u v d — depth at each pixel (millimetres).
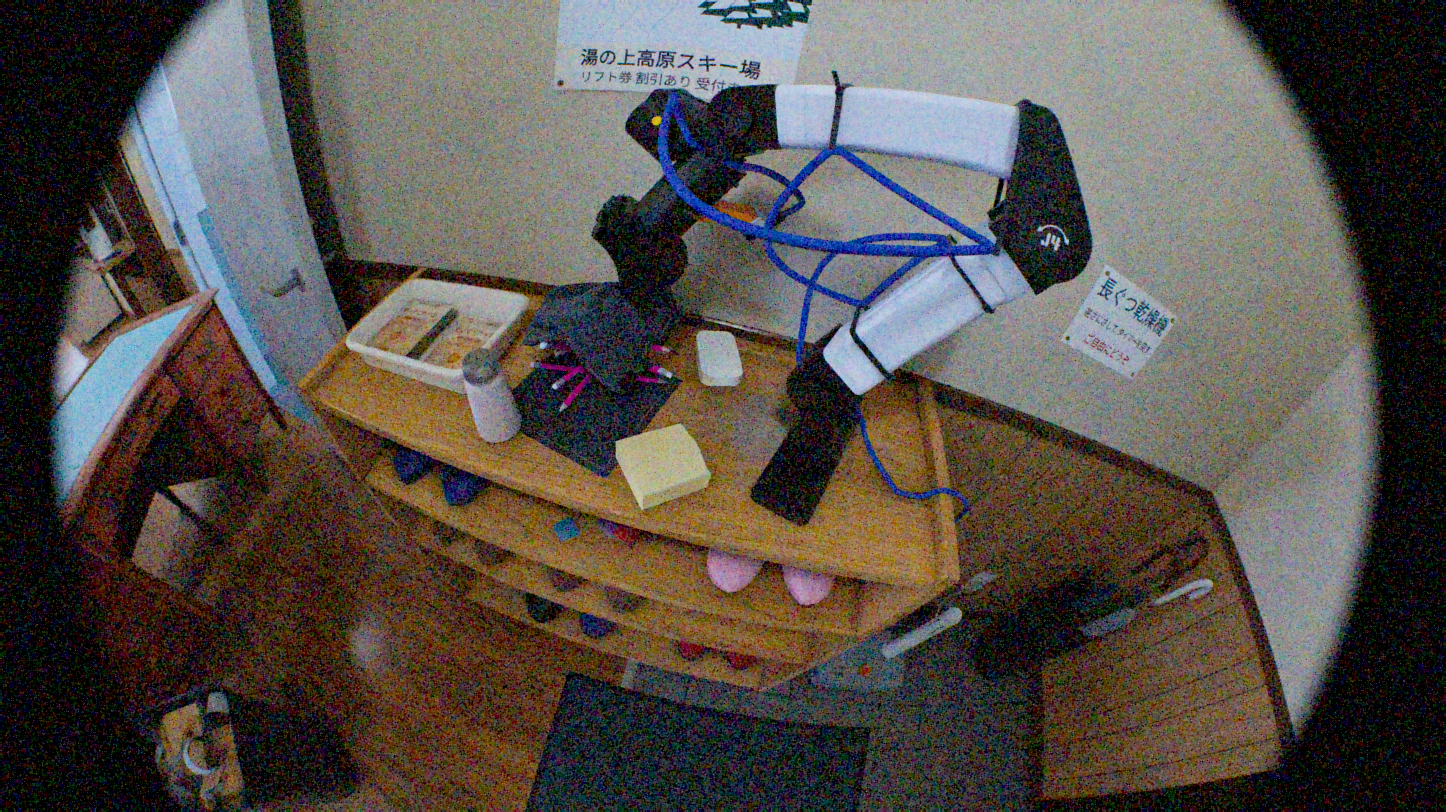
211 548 846
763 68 369
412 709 826
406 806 618
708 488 468
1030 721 992
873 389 623
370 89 392
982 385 616
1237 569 461
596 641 1064
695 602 594
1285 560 332
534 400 510
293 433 1309
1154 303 406
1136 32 179
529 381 530
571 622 1087
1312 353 277
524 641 1068
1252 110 148
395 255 645
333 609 933
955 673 1146
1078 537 849
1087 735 725
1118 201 340
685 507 448
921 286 310
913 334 338
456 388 487
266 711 441
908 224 473
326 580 986
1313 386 308
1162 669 585
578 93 418
